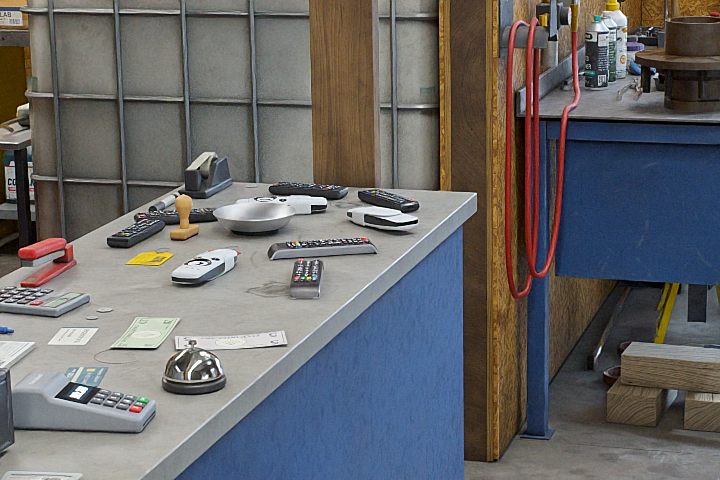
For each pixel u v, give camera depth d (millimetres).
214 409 2332
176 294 2893
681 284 6500
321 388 2824
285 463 2678
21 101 7664
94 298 2878
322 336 2718
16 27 6961
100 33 4982
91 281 2983
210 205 3543
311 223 3373
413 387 3346
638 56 4851
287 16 4797
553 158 5398
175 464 2196
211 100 4912
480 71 4646
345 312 2821
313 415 2793
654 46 6145
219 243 3230
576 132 4845
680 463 4845
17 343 2611
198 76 4927
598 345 5828
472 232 4748
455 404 3662
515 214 4930
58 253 3040
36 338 2663
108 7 4958
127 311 2799
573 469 4815
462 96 4674
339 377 2910
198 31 4898
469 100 4671
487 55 4632
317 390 2805
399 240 3228
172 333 2676
